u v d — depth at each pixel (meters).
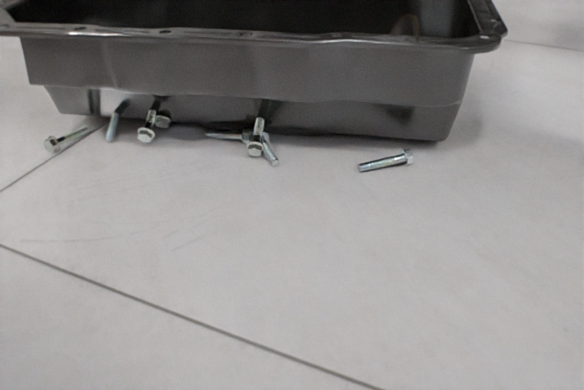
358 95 0.411
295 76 0.401
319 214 0.397
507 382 0.273
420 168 0.449
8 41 0.765
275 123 0.478
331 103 0.443
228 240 0.374
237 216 0.397
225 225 0.388
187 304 0.323
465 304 0.319
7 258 0.360
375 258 0.356
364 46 0.366
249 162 0.462
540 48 0.698
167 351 0.293
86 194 0.425
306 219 0.393
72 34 0.384
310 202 0.410
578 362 0.282
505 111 0.539
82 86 0.439
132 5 0.595
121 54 0.408
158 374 0.281
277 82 0.406
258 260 0.356
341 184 0.431
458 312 0.314
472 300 0.322
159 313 0.317
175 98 0.469
